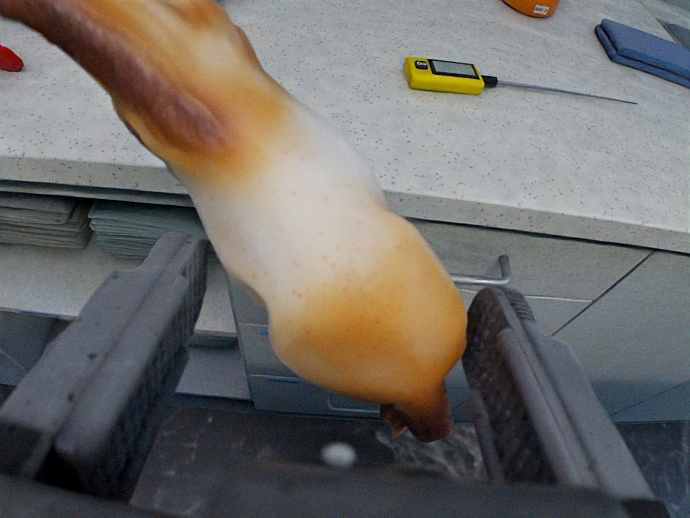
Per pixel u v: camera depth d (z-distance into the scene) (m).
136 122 0.091
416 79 0.383
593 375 0.744
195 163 0.096
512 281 0.472
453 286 0.114
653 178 0.377
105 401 0.064
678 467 0.390
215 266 0.737
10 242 0.703
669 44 0.523
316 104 0.364
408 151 0.345
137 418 0.081
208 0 0.112
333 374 0.107
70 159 0.300
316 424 0.379
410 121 0.367
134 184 0.322
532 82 0.436
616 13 0.611
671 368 0.719
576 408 0.081
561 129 0.395
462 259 0.439
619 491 0.065
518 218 0.342
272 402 0.934
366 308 0.098
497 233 0.400
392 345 0.103
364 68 0.404
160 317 0.084
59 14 0.068
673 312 0.529
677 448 0.402
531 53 0.474
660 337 0.599
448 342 0.112
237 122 0.094
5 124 0.310
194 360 1.023
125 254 0.710
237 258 0.108
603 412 0.082
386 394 0.114
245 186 0.098
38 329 0.950
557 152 0.374
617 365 0.700
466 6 0.520
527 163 0.358
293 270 0.099
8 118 0.314
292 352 0.104
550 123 0.398
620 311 0.528
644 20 0.621
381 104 0.375
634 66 0.498
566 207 0.335
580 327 0.570
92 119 0.323
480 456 0.380
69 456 0.056
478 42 0.468
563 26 0.537
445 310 0.109
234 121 0.093
